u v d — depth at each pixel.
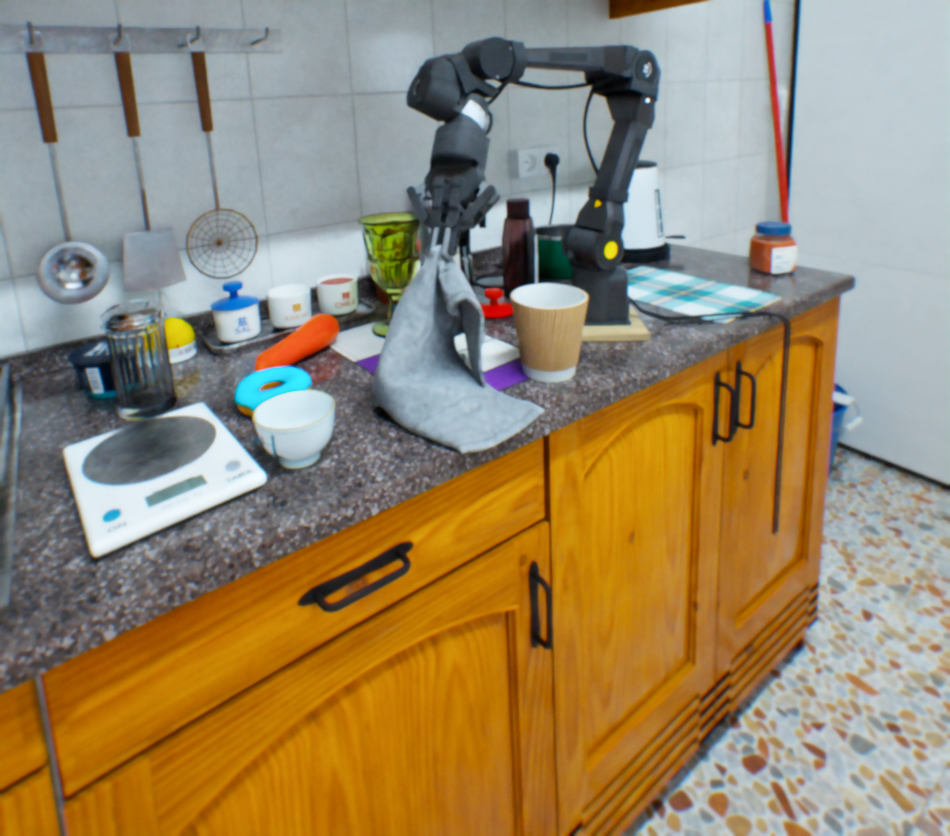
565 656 0.839
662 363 0.842
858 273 1.967
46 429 0.750
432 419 0.682
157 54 0.969
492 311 1.056
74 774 0.493
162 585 0.488
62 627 0.452
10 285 0.899
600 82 0.937
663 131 1.729
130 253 0.930
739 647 1.143
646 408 0.868
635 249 1.350
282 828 0.614
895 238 1.866
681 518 0.972
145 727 0.516
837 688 1.286
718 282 1.168
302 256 1.158
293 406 0.687
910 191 1.815
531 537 0.765
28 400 0.835
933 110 1.740
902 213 1.840
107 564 0.512
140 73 0.959
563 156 1.515
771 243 1.186
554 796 0.866
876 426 1.996
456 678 0.728
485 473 0.704
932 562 1.604
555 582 0.805
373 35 1.179
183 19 0.984
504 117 1.392
